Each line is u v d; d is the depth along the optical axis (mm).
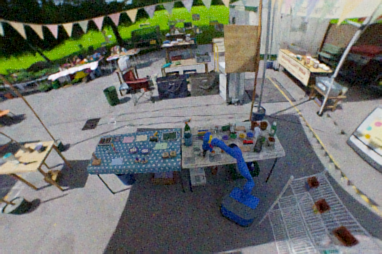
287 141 2832
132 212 2161
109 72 6622
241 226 1866
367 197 1829
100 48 7425
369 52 3612
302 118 3252
